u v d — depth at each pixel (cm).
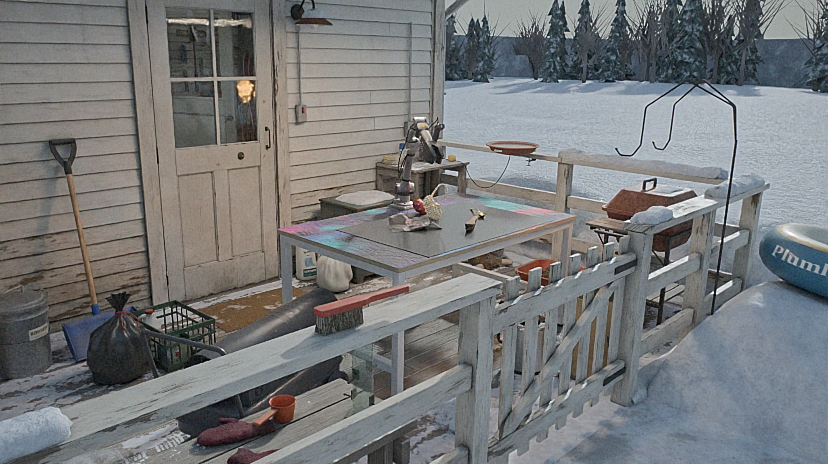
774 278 428.5
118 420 136.3
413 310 197.9
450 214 402.0
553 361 272.4
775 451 290.2
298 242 353.2
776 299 322.6
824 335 298.1
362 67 522.0
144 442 289.7
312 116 496.3
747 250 419.7
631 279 311.9
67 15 365.1
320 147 506.8
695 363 322.1
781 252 337.6
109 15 380.8
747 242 417.7
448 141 581.0
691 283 370.7
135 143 405.8
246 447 209.9
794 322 307.3
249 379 156.5
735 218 477.4
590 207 495.7
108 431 133.8
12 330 335.4
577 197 503.2
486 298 223.4
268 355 166.9
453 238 349.9
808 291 337.0
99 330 337.5
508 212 409.8
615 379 316.3
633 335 316.2
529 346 261.5
